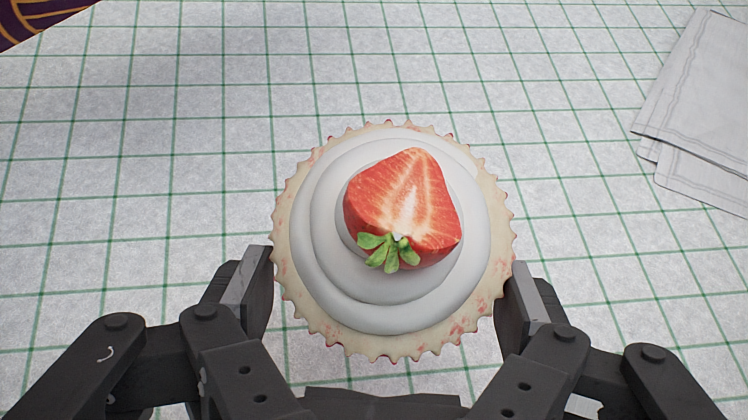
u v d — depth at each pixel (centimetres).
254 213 30.6
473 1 42.8
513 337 16.6
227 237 29.7
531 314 15.8
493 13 42.3
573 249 31.6
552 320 16.4
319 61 37.5
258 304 17.2
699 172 35.2
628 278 30.9
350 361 26.8
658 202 34.1
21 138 31.7
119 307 27.0
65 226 29.0
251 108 34.7
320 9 40.4
